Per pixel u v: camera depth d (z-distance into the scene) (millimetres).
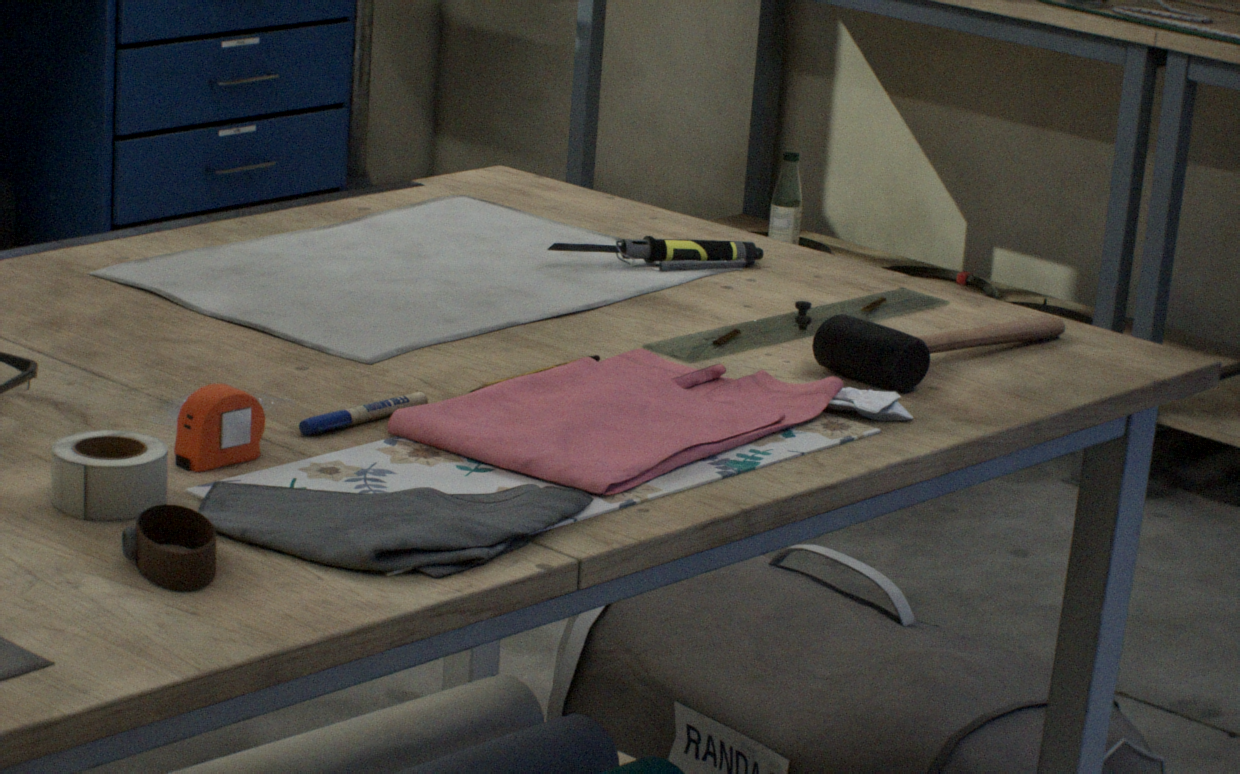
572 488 2362
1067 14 4835
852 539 4712
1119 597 2914
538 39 6562
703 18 6212
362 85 6375
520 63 6617
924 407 2638
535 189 3368
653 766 3218
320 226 3147
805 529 2490
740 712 3479
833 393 2588
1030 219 5740
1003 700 3360
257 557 2178
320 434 2466
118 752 1985
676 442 2432
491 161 6750
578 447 2437
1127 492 2862
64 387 2550
